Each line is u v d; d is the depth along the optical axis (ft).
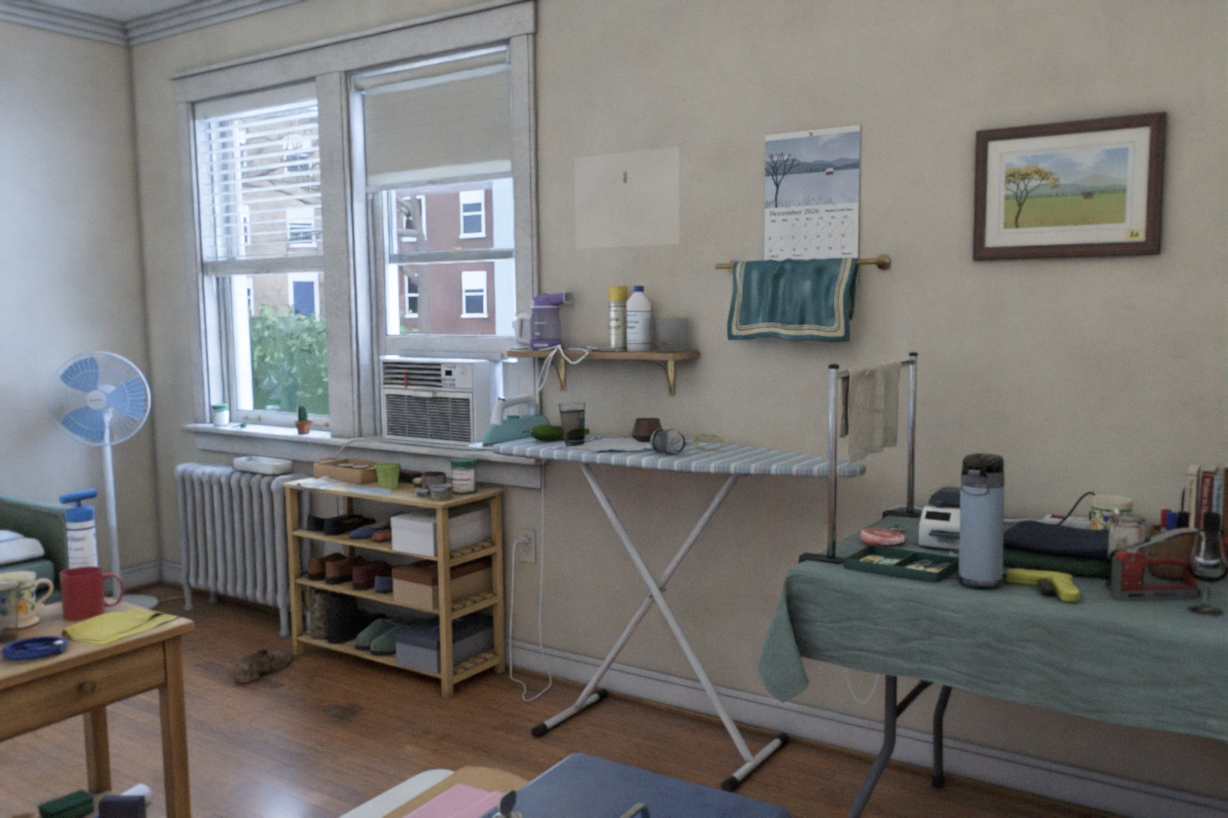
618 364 10.643
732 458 8.932
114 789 9.016
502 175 11.410
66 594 7.040
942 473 8.859
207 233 14.449
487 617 11.851
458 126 11.742
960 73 8.451
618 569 10.901
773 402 9.693
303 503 13.293
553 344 10.640
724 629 10.239
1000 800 8.643
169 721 6.982
